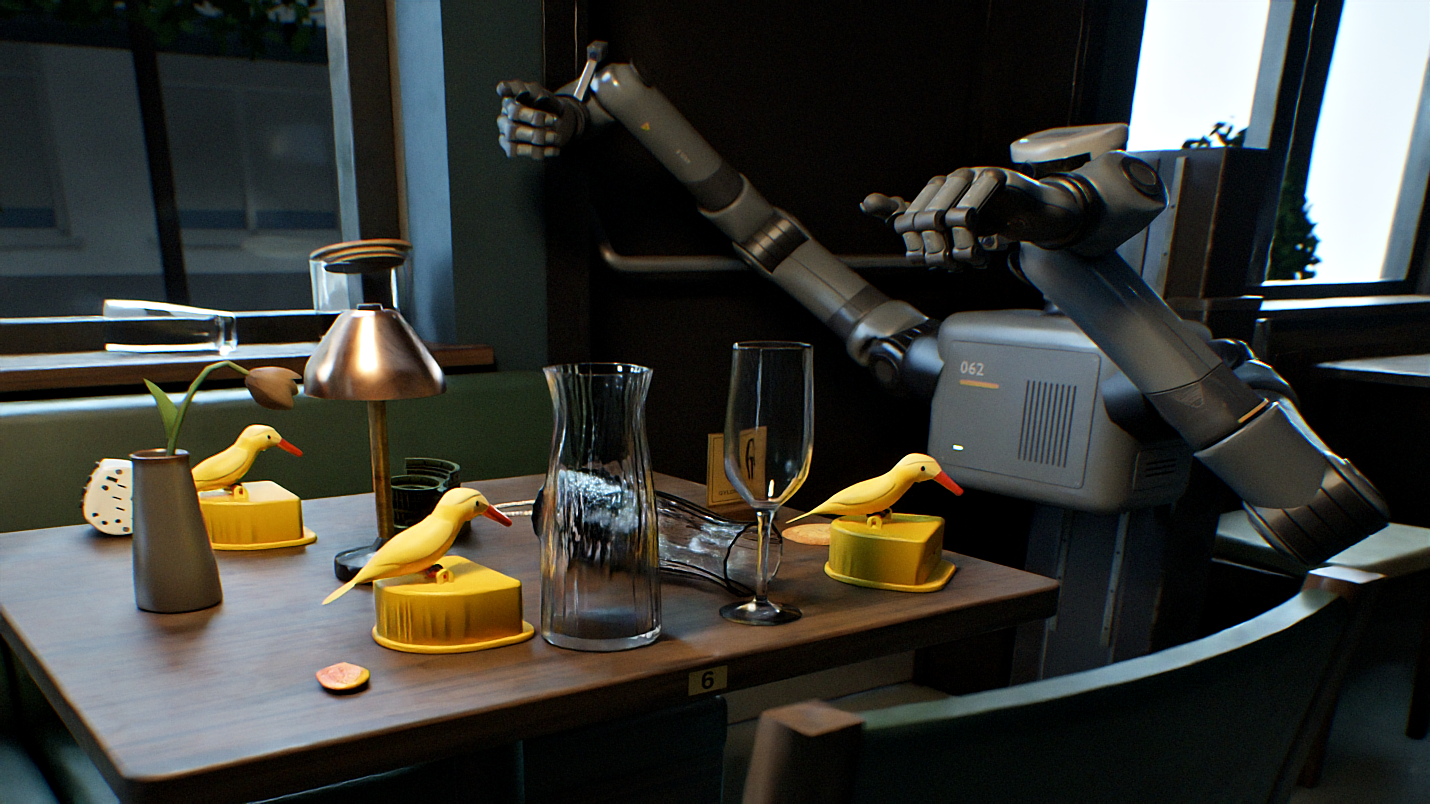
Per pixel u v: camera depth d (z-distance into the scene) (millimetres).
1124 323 1061
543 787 1377
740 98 2028
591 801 1448
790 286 1755
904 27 2159
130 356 1503
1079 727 505
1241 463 1064
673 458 2185
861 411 2390
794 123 2100
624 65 1548
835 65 2107
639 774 1475
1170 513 1582
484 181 1621
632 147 1951
